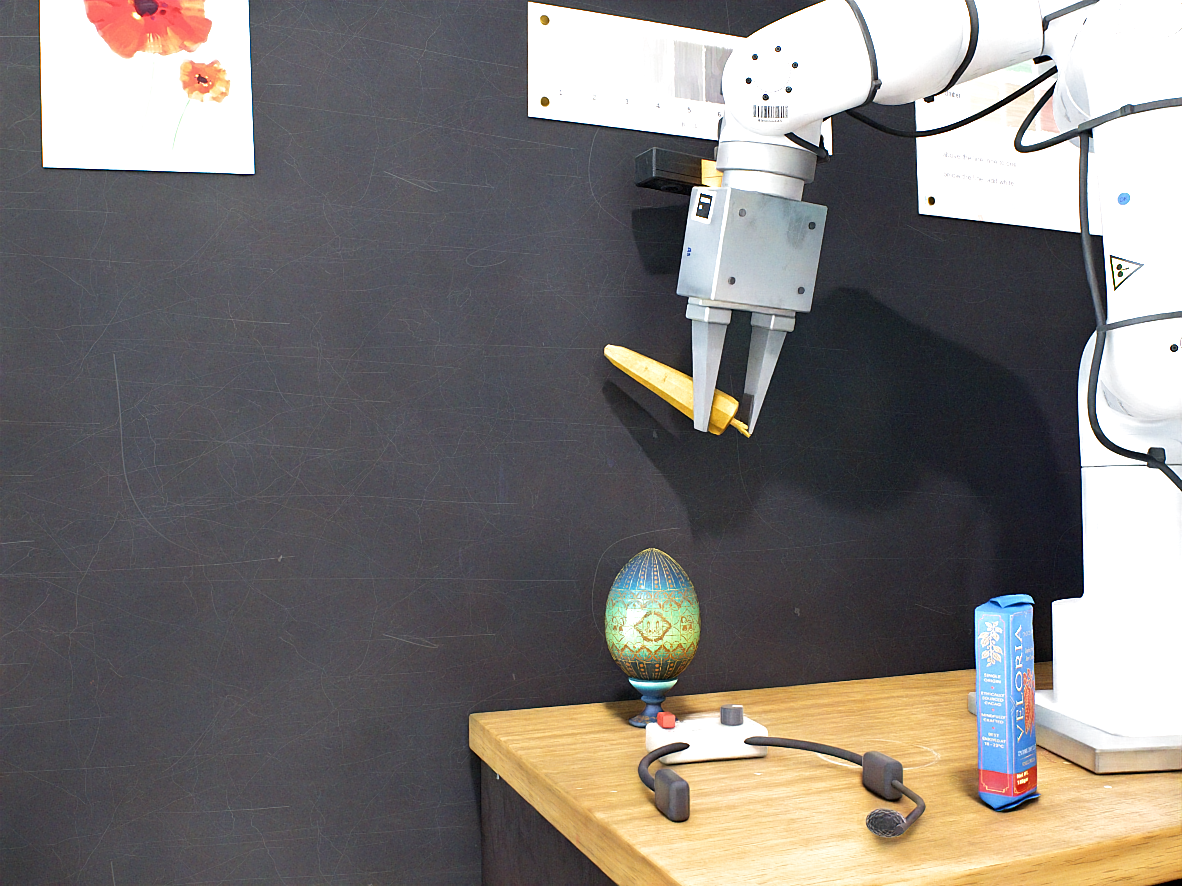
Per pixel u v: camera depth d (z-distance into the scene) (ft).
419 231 2.724
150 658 2.443
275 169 2.600
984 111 2.762
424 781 2.659
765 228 2.603
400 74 2.725
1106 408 2.318
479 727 2.567
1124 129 2.007
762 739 2.184
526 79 2.850
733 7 3.096
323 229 2.636
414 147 2.730
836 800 1.892
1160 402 2.034
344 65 2.674
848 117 3.223
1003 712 1.811
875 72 2.308
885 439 3.213
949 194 3.339
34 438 2.377
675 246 2.987
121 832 2.401
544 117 2.855
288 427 2.583
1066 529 3.458
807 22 2.339
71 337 2.415
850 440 3.167
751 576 3.023
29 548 2.362
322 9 2.660
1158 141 1.973
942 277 3.322
